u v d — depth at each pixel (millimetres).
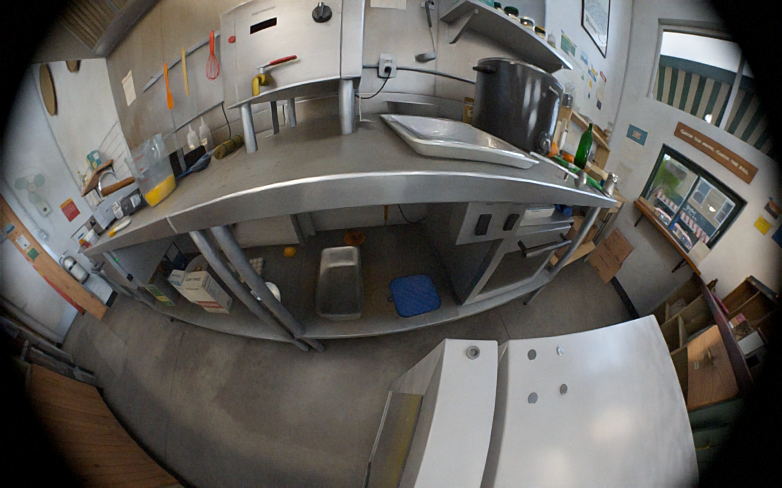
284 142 313
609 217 926
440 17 347
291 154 232
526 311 915
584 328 681
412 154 217
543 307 911
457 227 286
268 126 595
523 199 222
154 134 286
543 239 477
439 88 622
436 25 386
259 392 515
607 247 919
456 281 708
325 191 174
